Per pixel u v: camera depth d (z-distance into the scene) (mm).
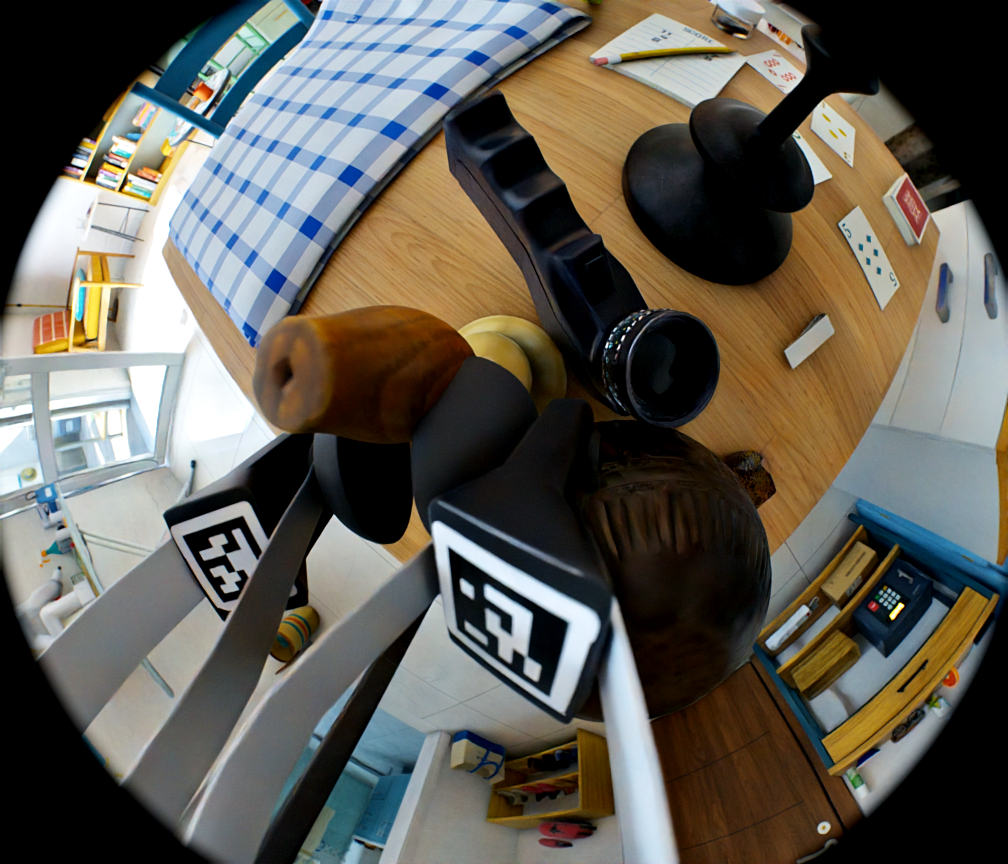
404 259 172
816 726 465
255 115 137
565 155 145
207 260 169
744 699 861
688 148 104
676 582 58
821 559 882
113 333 1202
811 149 102
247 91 219
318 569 1190
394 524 69
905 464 333
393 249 171
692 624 55
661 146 114
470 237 165
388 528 66
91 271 630
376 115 134
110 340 1154
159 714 406
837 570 763
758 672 914
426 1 87
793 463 164
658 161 117
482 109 60
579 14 87
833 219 117
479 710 1274
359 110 135
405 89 126
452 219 163
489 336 123
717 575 58
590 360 118
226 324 199
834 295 133
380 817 1078
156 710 408
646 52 98
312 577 1209
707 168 101
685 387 106
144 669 490
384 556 1111
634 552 64
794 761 429
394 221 167
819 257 129
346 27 102
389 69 123
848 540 845
